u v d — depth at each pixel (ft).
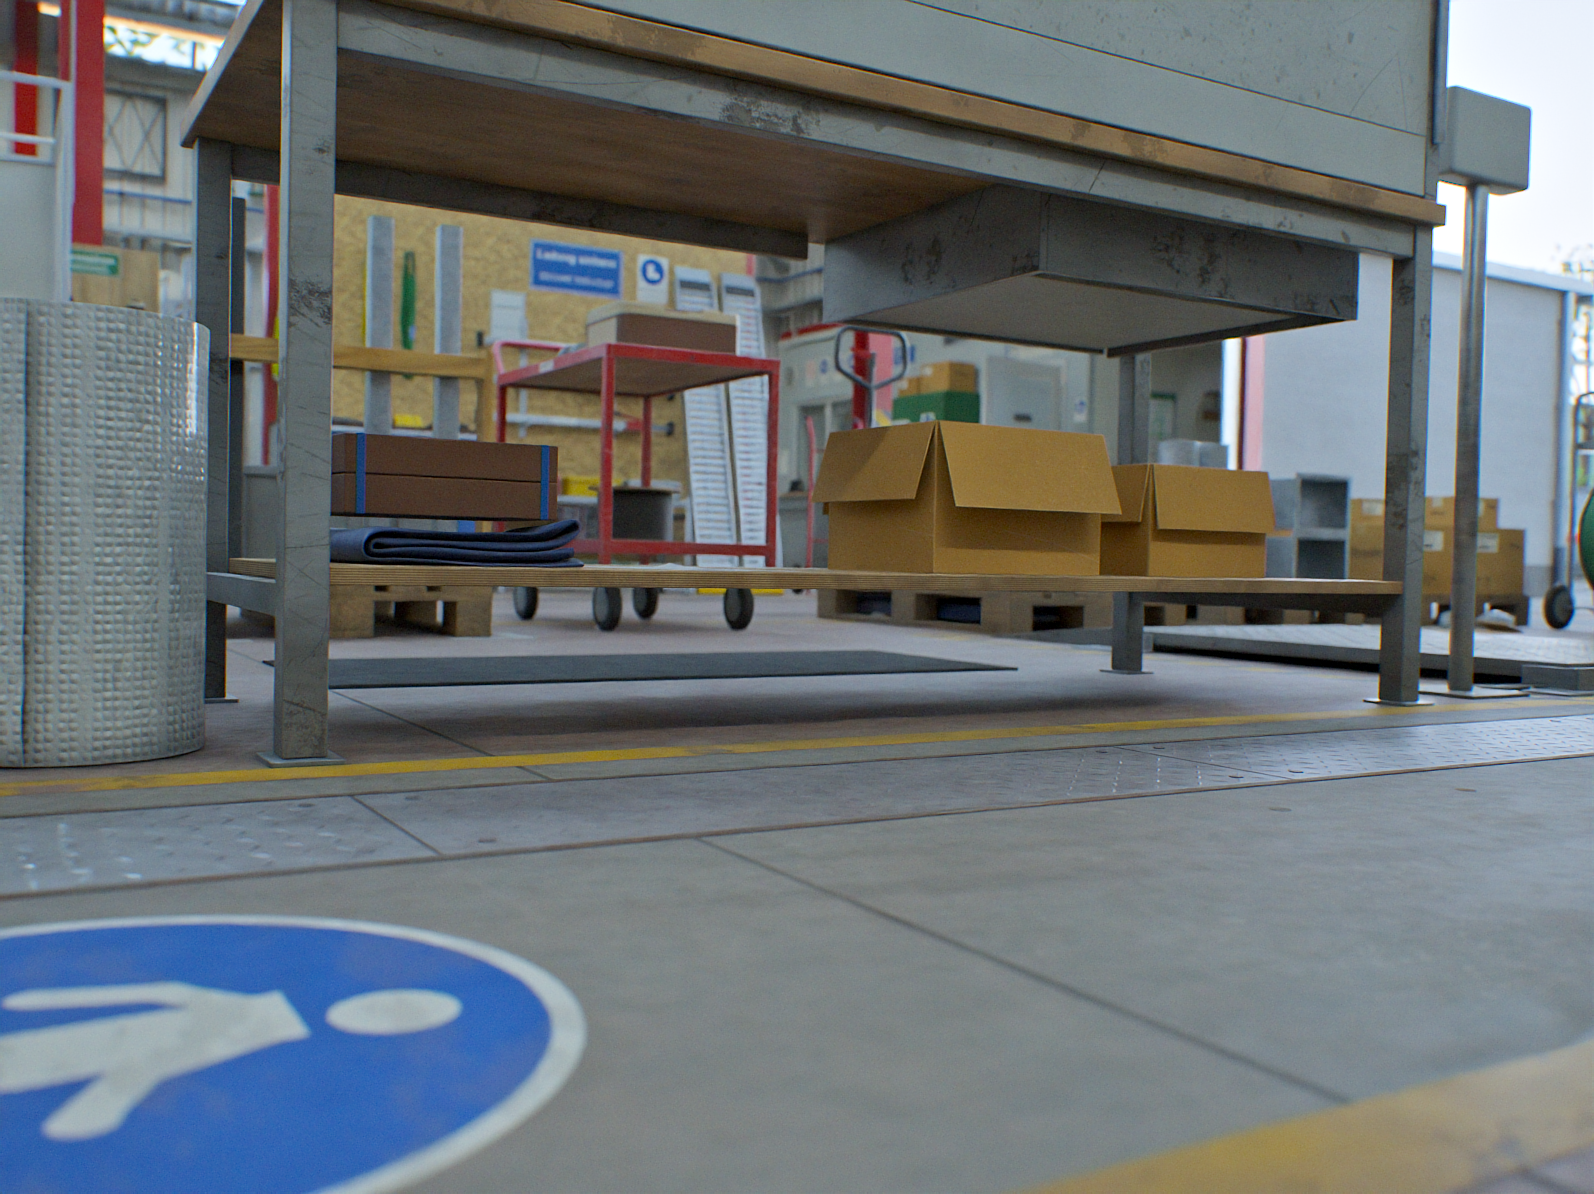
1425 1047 2.392
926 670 10.062
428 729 6.301
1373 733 6.919
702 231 8.564
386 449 6.074
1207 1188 1.829
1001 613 15.336
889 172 7.488
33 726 4.989
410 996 2.536
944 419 45.812
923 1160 1.899
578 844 3.879
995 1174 1.860
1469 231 9.172
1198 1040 2.400
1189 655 12.642
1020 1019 2.492
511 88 5.651
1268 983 2.740
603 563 14.037
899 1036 2.390
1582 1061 2.335
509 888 3.375
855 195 7.979
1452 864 3.887
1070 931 3.094
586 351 14.411
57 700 5.014
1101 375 42.355
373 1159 1.857
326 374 5.229
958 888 3.476
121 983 2.574
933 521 7.367
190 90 46.061
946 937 3.020
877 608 18.163
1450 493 41.787
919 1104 2.094
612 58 5.773
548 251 28.024
